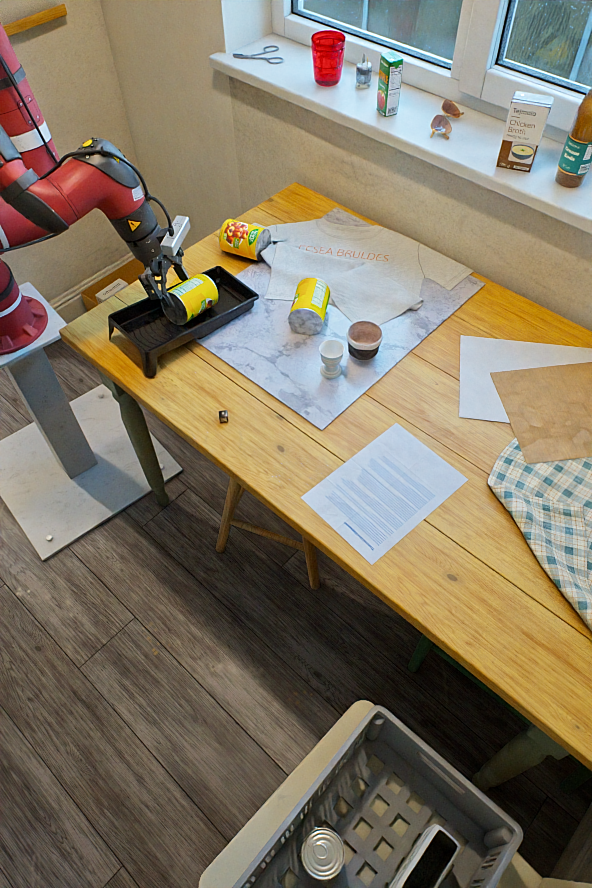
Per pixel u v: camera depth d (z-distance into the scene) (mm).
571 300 1397
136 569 1862
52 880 1419
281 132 1698
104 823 1482
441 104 1484
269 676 1674
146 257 1255
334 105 1490
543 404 1247
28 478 2043
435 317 1401
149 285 1271
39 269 2240
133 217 1185
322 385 1288
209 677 1675
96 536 1928
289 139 1694
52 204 1090
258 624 1758
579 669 951
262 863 1032
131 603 1800
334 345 1280
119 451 2100
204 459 2091
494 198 1374
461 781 976
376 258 1521
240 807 1497
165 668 1691
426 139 1393
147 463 1777
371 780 1111
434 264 1504
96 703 1641
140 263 2517
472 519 1104
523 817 1476
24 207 1086
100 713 1627
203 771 1544
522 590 1027
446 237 1530
